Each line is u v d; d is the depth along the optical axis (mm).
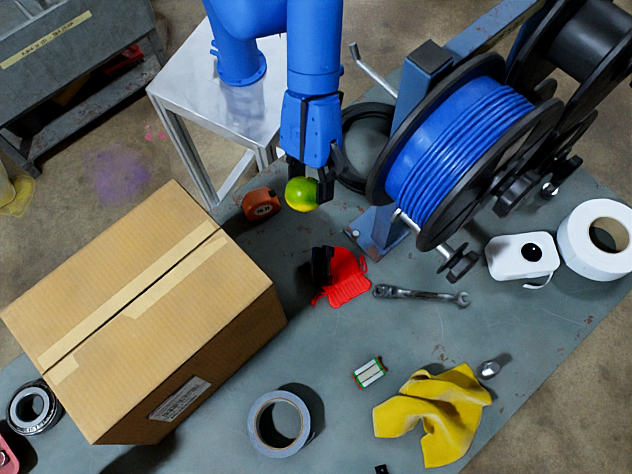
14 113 1826
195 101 1259
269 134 1215
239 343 842
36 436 934
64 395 689
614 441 1682
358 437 916
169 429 903
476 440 908
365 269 1034
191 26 2436
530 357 961
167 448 919
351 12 2438
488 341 974
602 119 2163
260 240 1070
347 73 2299
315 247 1012
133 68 2206
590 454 1669
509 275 986
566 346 966
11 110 1808
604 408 1722
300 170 850
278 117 1233
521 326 983
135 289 744
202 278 748
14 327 728
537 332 978
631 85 672
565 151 889
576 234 995
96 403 684
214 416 938
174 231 778
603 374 1764
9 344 1870
